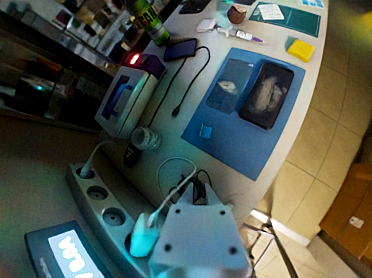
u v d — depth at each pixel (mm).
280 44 214
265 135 212
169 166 287
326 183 723
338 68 723
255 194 207
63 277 60
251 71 235
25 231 79
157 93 333
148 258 127
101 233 138
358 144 614
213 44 284
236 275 54
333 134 740
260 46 233
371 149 493
